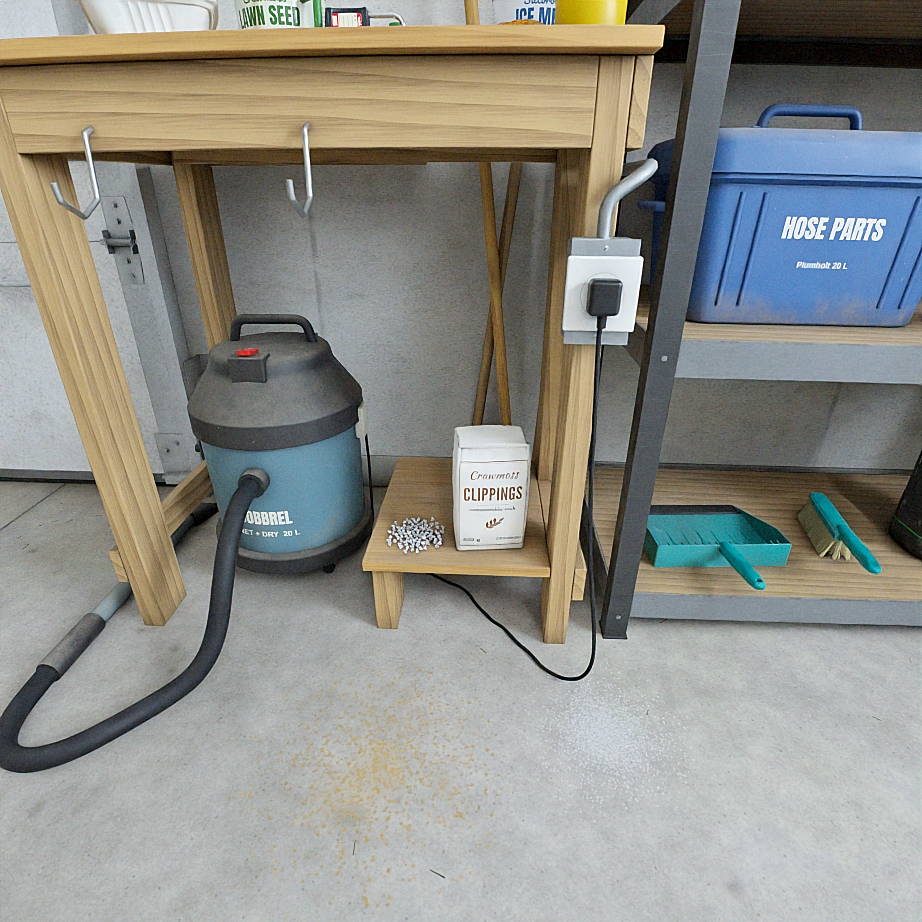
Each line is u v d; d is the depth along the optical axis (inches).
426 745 30.61
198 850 25.51
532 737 31.09
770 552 38.35
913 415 50.96
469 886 24.29
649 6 30.46
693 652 36.83
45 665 33.54
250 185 45.06
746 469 53.92
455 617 39.84
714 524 43.47
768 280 30.62
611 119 23.52
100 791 27.97
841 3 29.73
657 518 44.23
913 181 27.31
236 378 35.57
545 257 46.45
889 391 50.05
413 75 23.16
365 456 55.56
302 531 39.98
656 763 29.63
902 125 40.64
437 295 48.36
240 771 29.11
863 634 38.23
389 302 48.86
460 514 34.75
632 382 51.02
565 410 30.15
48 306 28.57
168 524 41.64
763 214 28.77
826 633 38.35
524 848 25.75
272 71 23.34
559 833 26.36
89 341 30.61
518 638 37.99
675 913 23.31
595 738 31.03
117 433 33.26
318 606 40.80
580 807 27.50
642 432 30.92
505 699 33.43
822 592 36.34
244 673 35.08
